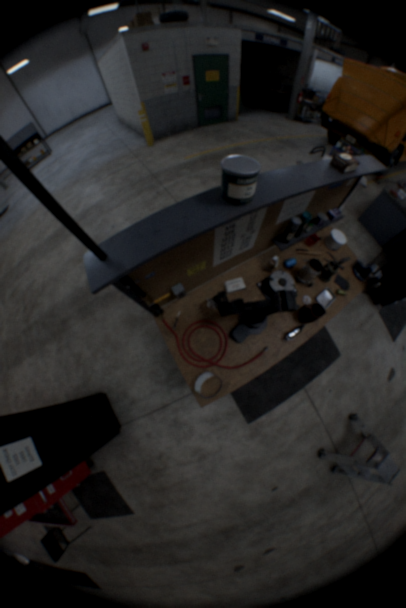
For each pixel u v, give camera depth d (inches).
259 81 155.19
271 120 155.66
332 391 62.99
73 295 91.38
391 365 60.54
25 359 81.52
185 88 101.50
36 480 19.77
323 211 40.82
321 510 40.90
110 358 78.07
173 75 85.20
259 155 120.58
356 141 94.51
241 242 34.85
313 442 56.48
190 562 35.54
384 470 25.22
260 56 111.72
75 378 75.99
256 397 66.98
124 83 94.84
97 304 87.74
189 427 65.60
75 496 52.53
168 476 58.01
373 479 28.47
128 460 61.42
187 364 42.35
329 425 57.88
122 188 118.79
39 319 89.19
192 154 126.81
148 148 140.54
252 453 58.94
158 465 60.19
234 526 44.90
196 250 29.47
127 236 18.32
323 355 68.77
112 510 50.38
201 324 45.18
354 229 89.04
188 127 146.37
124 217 106.41
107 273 17.02
